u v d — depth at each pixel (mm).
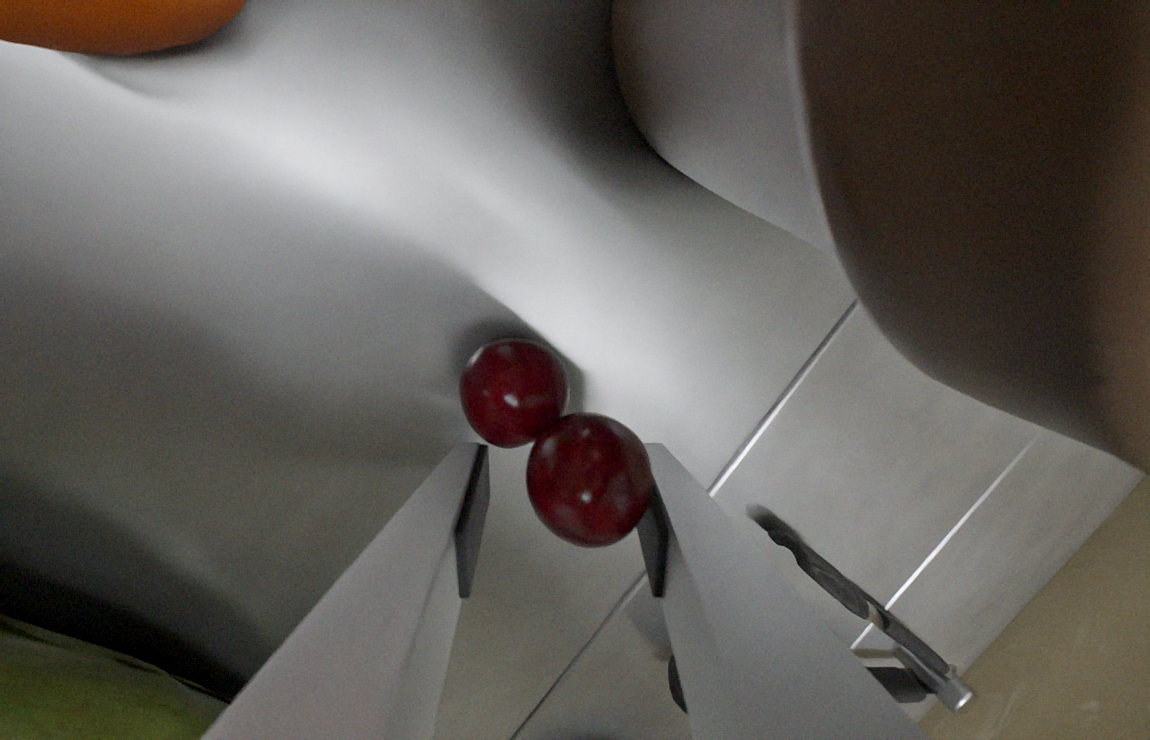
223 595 118
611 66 103
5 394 88
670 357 139
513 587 152
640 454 92
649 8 72
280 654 58
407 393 115
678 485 97
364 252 100
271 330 99
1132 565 310
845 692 55
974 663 343
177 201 86
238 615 121
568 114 104
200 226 88
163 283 90
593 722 197
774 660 59
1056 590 330
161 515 105
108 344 90
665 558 87
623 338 131
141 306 90
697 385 147
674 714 218
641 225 120
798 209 60
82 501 99
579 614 168
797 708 53
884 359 175
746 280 139
